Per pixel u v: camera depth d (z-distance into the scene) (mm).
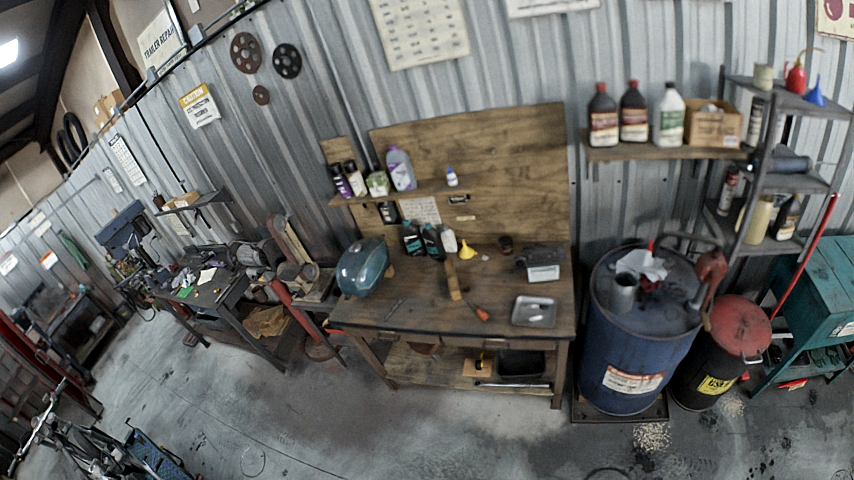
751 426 1137
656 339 1031
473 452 1673
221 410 2284
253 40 1285
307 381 2380
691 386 1321
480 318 1380
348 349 2555
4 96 1486
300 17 1194
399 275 1745
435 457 1703
